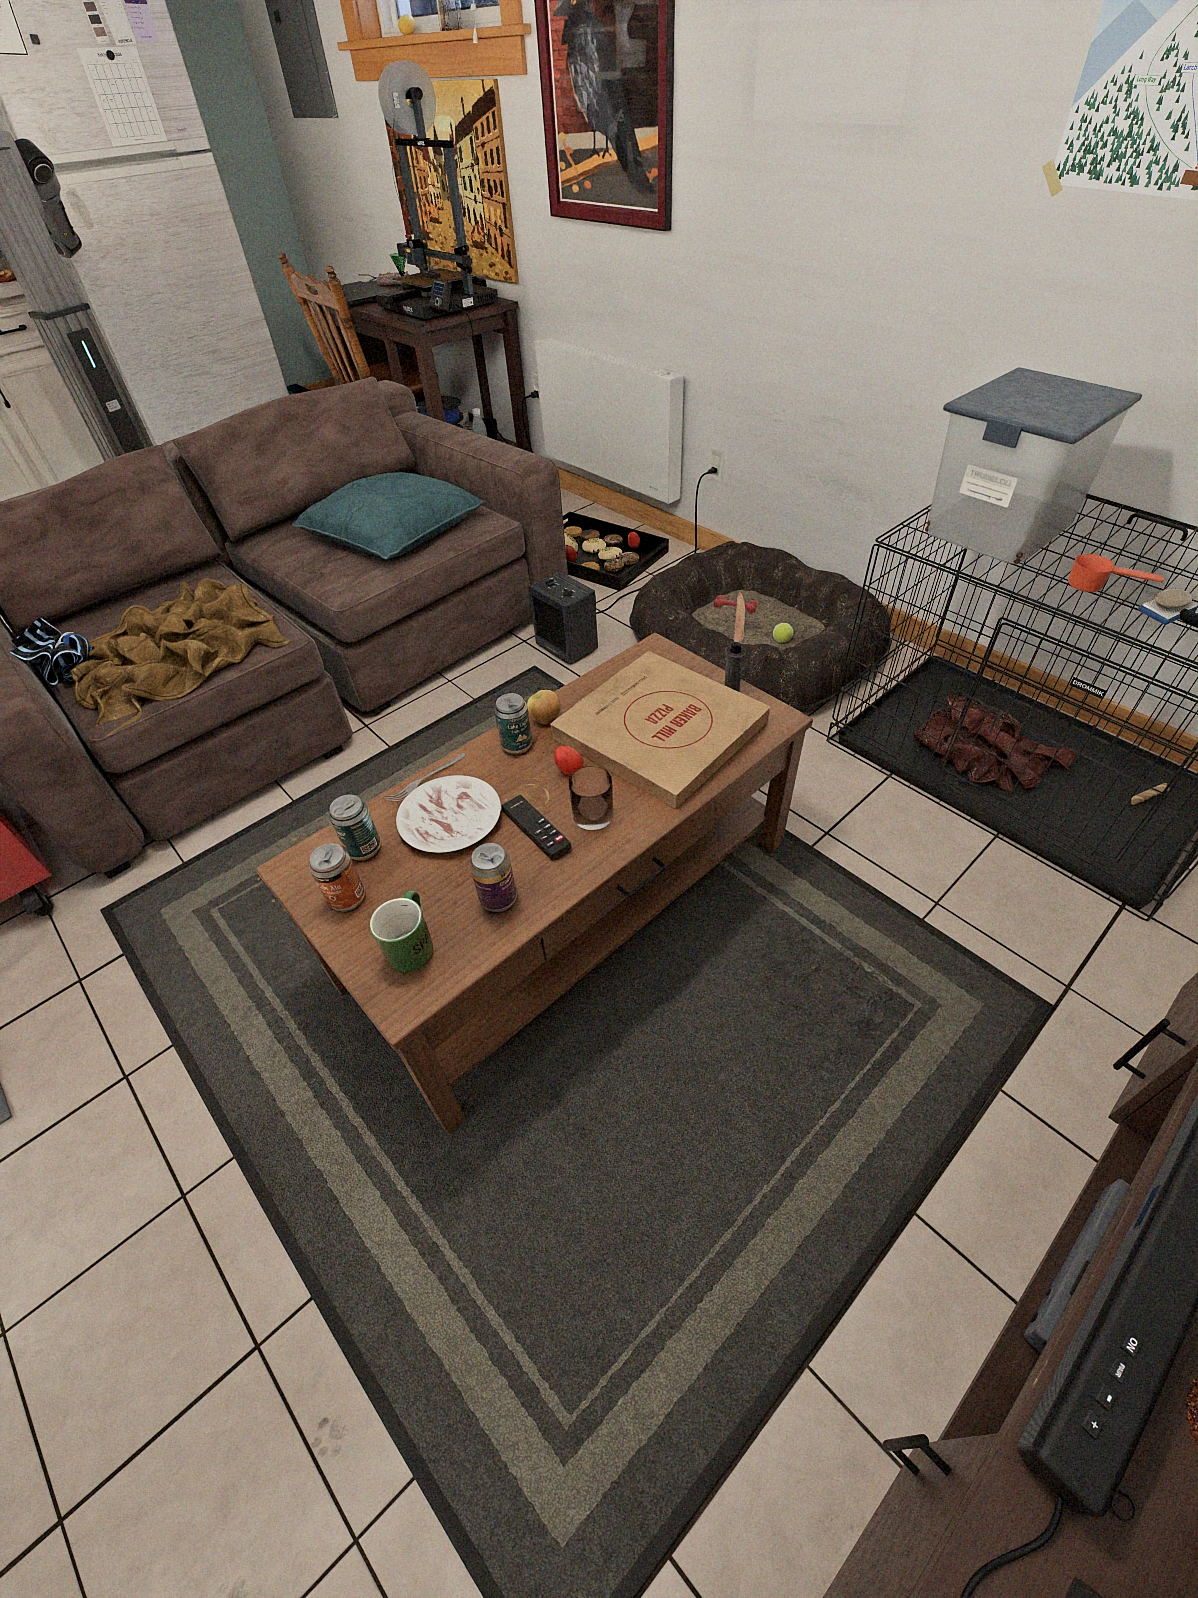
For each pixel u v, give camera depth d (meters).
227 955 1.702
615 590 2.776
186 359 3.302
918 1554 0.711
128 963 1.696
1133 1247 0.786
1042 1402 0.722
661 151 2.189
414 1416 1.112
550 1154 1.374
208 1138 1.419
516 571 2.417
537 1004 1.470
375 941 1.217
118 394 2.671
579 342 2.882
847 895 1.761
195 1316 1.215
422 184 3.024
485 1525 1.024
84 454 3.334
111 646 1.797
